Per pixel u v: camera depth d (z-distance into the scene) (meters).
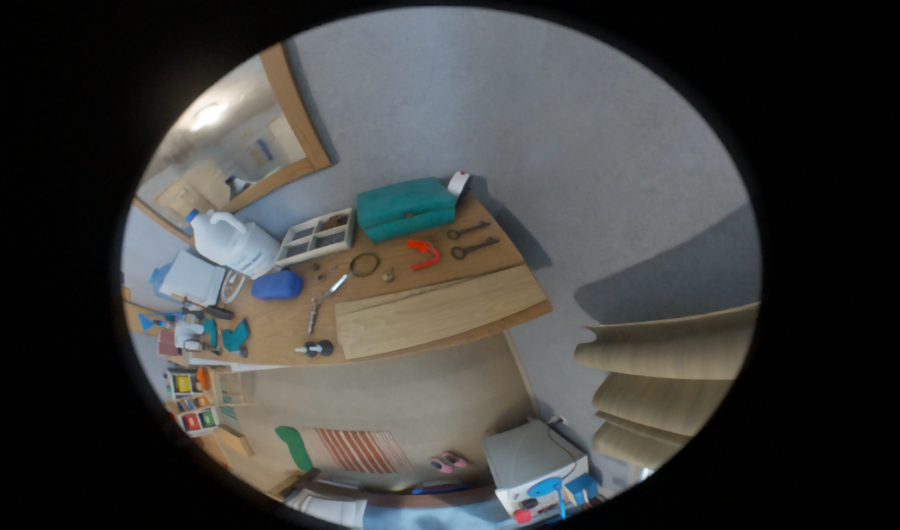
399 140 0.266
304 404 0.647
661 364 0.056
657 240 0.126
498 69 0.097
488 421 0.660
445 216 0.337
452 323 0.247
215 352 0.151
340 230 0.360
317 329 0.246
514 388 0.781
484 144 0.317
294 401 0.643
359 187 0.363
